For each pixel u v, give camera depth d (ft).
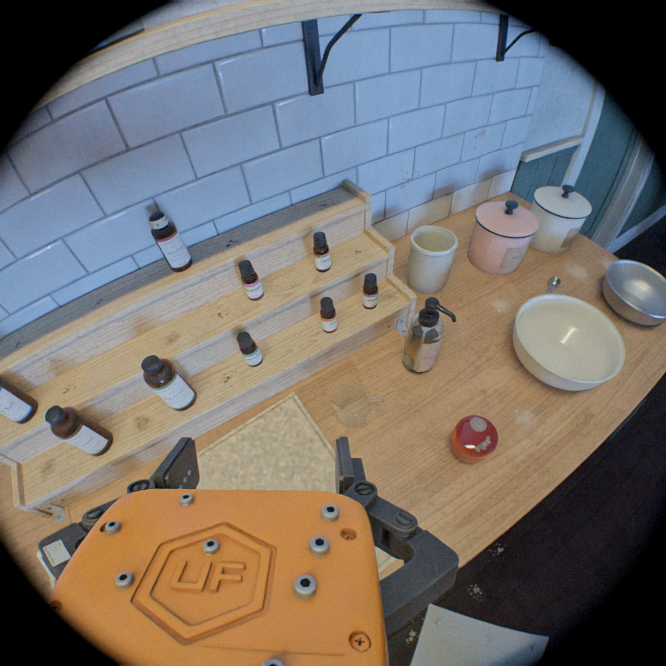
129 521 0.345
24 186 1.241
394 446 1.770
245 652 0.216
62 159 1.264
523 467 1.633
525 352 1.769
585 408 1.777
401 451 1.751
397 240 2.799
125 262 1.755
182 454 0.559
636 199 5.294
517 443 1.710
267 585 0.279
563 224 2.313
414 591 0.340
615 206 5.610
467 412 1.844
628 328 2.066
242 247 1.829
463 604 3.492
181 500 0.373
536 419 1.776
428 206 2.704
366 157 2.081
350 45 1.533
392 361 2.088
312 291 1.905
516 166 2.913
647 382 1.818
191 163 1.591
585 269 2.427
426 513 1.558
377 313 2.042
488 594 3.518
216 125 1.521
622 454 4.248
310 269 2.004
